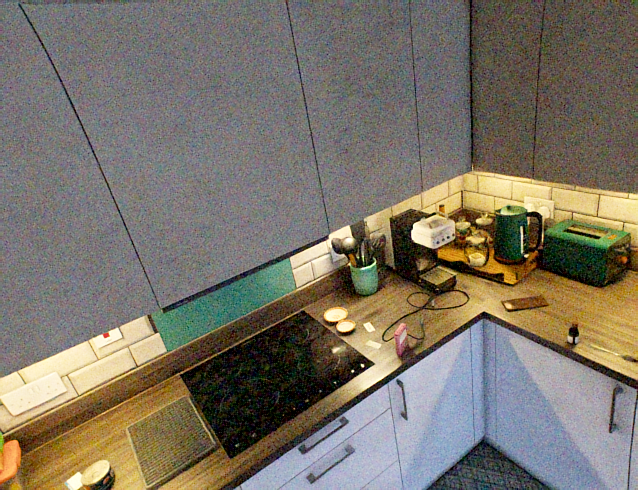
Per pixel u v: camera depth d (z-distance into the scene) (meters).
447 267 2.144
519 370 1.792
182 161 1.175
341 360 1.664
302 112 1.331
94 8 0.984
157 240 1.198
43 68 0.965
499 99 1.629
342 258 2.096
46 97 0.979
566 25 1.364
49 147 1.006
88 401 1.601
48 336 1.119
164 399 1.652
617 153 1.379
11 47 0.935
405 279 2.111
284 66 1.258
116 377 1.647
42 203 1.029
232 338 1.865
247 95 1.222
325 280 2.062
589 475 1.719
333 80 1.359
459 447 2.053
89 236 1.102
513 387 1.861
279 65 1.249
